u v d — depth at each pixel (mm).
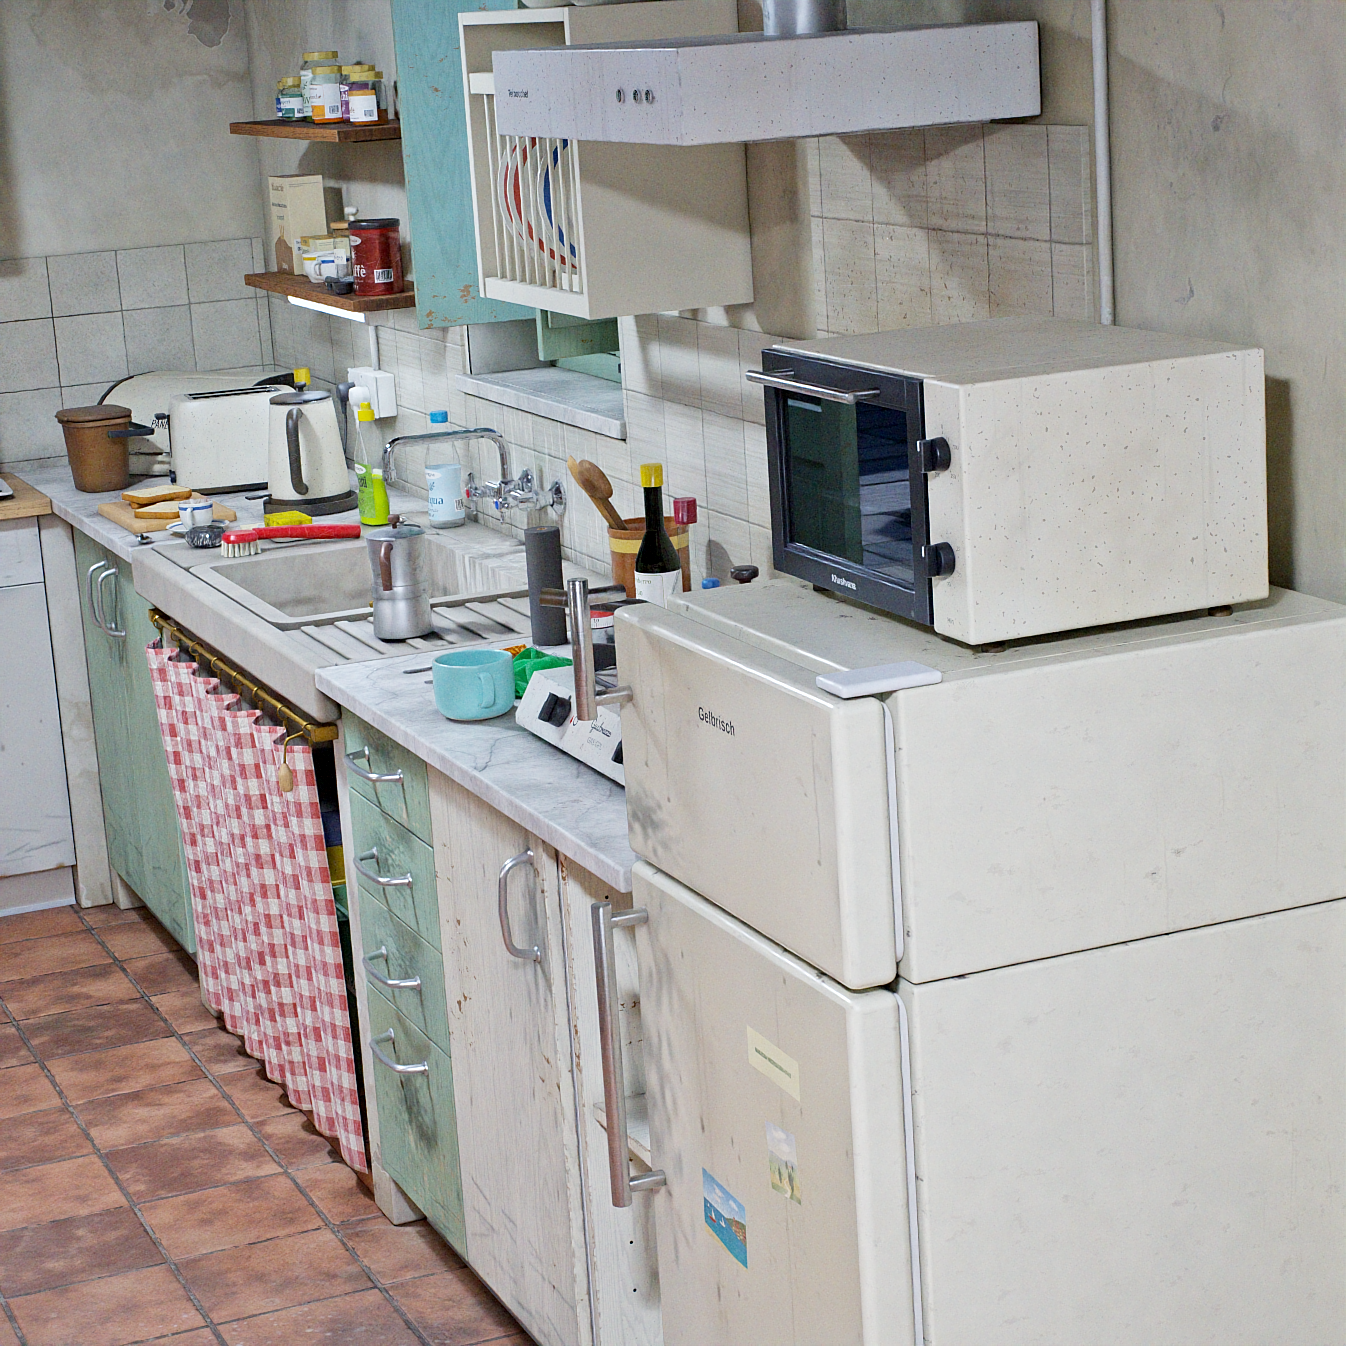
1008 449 2745
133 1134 4997
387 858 4239
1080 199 3321
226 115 6505
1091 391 2768
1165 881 2834
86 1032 5517
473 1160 4056
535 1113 3769
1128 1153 2874
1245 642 2819
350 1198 4668
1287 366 3010
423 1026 4192
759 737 2832
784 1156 2924
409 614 4515
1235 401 2831
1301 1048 2931
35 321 6417
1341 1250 2996
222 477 5952
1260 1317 2972
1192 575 2848
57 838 6223
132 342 6506
